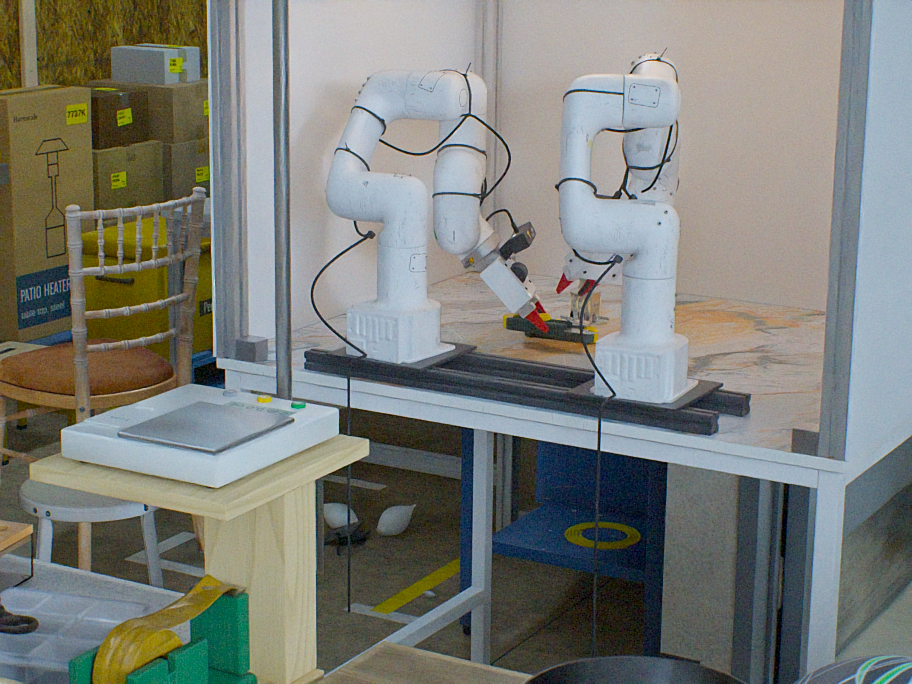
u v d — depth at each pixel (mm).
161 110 6987
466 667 2227
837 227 2661
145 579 4739
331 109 3453
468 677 2200
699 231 3736
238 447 1960
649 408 2860
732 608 3972
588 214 2867
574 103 2919
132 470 1980
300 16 3335
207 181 7181
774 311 3636
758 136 3637
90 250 6235
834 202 2656
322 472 2045
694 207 3731
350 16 3466
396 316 3064
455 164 3215
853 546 4302
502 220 3950
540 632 4441
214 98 3149
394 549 4966
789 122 3601
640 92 2916
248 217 3282
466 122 3239
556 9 3795
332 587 4701
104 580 2483
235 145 3158
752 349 3348
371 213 3099
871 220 2669
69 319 6618
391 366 3076
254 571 2160
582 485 4609
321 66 3409
